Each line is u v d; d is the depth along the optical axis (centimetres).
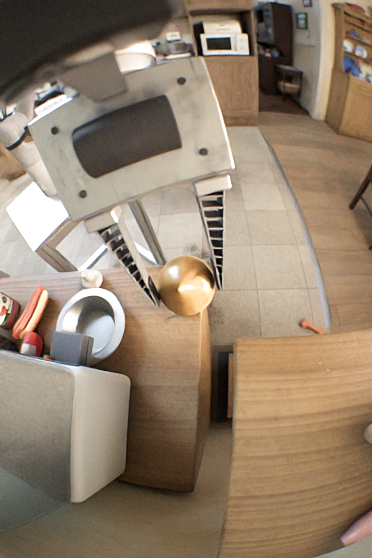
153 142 11.1
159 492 25.3
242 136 188.4
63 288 43.8
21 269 159.0
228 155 13.1
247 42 107.0
